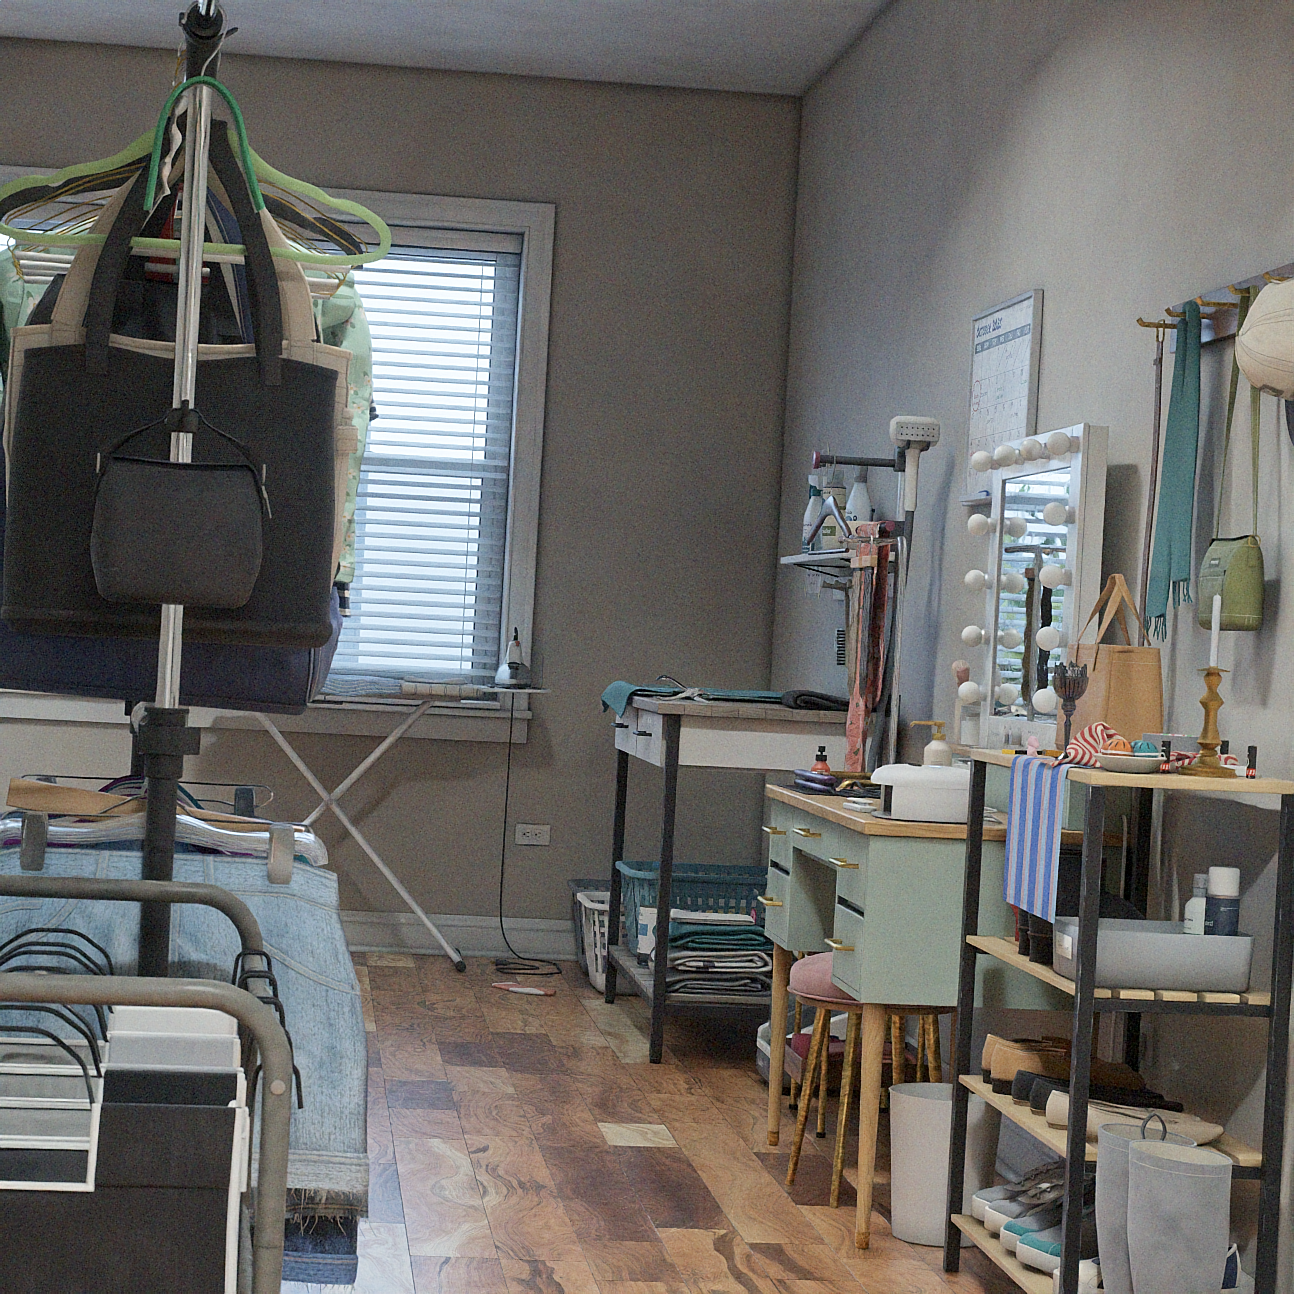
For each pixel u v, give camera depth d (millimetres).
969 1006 5122
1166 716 5206
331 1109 3247
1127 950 4409
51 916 3248
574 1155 6058
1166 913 5141
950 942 5254
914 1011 5648
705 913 7678
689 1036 7962
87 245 3326
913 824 5235
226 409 3290
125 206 3271
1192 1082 4941
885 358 8022
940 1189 5321
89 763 9494
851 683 6619
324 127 9562
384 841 9599
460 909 9628
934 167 7500
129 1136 2319
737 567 9719
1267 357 4459
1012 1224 4787
